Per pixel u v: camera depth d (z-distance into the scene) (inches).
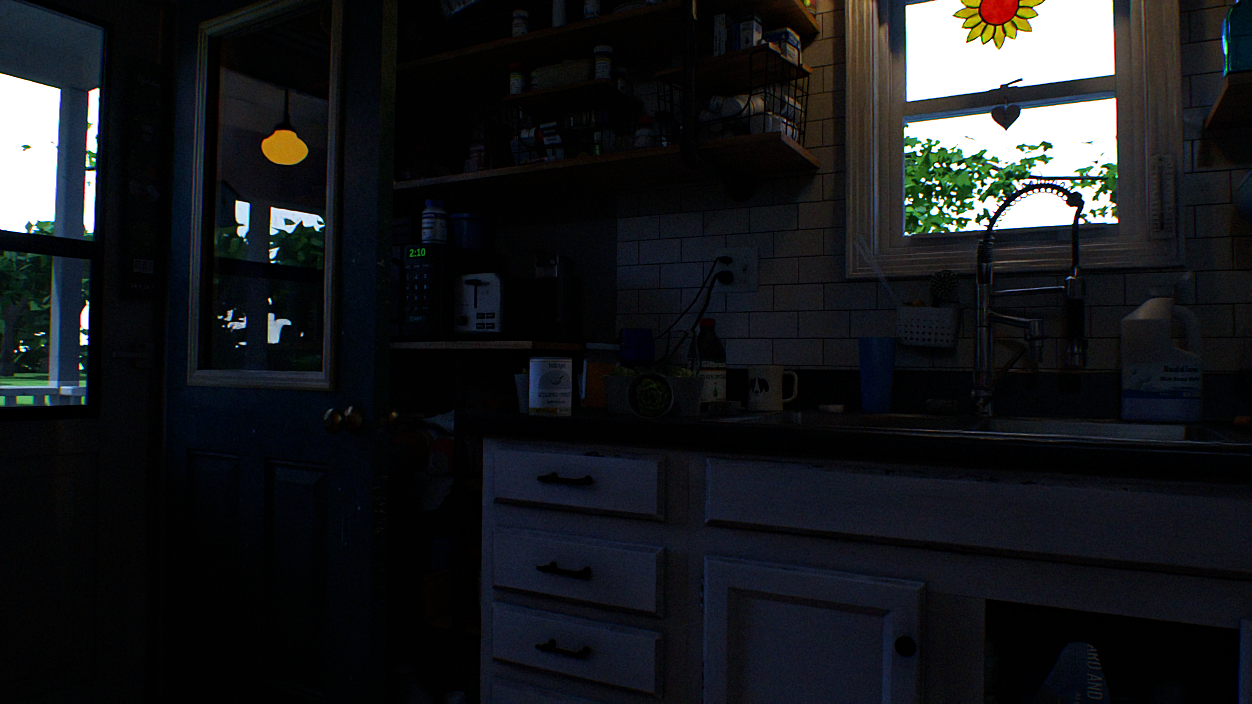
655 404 61.25
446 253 85.31
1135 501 43.70
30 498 79.73
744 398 79.90
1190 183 63.20
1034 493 46.15
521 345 78.65
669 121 85.76
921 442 48.87
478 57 85.13
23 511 79.16
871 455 50.36
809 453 52.36
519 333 84.69
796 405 77.35
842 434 51.24
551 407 64.05
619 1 79.39
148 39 89.89
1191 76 63.29
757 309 80.47
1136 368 60.80
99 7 85.15
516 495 63.70
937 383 71.25
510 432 63.67
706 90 80.53
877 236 76.27
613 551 59.37
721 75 76.31
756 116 71.88
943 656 48.98
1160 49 63.94
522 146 83.88
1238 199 59.37
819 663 52.20
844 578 51.31
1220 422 60.97
